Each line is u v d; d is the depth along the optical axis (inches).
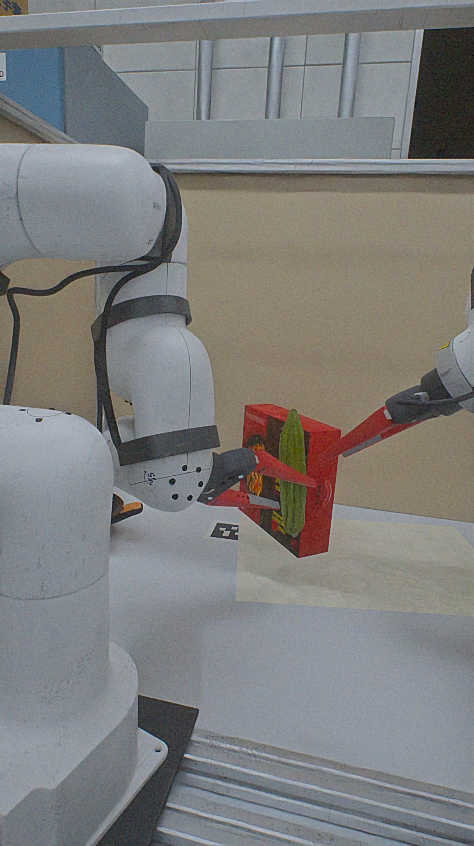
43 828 11.52
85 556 12.20
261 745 16.38
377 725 18.95
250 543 32.99
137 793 14.27
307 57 50.81
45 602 11.87
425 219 35.15
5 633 12.09
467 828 14.17
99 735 12.71
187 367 16.38
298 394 39.66
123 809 13.75
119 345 17.20
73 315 37.95
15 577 11.66
